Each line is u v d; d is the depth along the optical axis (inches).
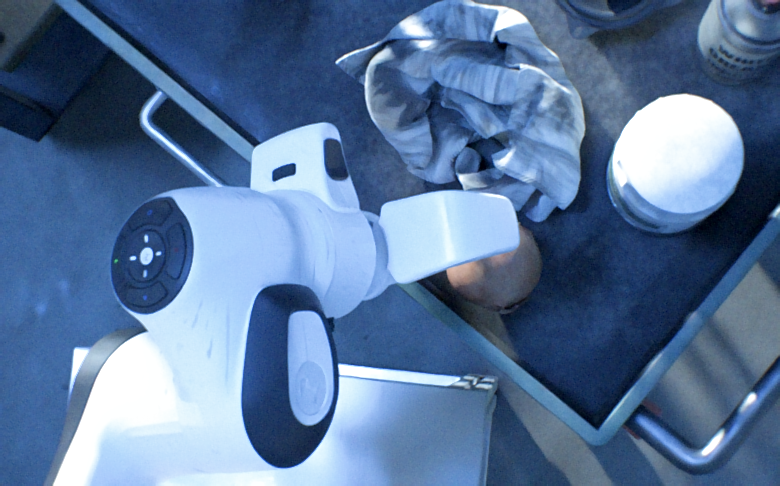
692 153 43.92
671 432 48.29
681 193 43.87
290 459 37.78
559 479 81.39
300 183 41.35
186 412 37.62
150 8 52.48
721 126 43.96
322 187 40.86
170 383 38.01
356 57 50.67
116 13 52.58
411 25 50.28
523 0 51.38
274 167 42.13
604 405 50.26
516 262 48.05
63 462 38.82
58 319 84.31
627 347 50.34
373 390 56.79
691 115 43.99
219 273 36.57
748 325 81.06
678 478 80.86
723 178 43.85
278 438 37.14
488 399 58.39
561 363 50.50
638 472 81.06
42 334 84.34
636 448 81.15
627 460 81.15
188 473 39.45
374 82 50.03
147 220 36.99
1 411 84.26
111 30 50.21
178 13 52.39
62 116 85.04
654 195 44.04
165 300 36.29
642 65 50.90
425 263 41.81
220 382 36.87
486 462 76.39
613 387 50.30
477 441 56.34
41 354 84.27
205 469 38.80
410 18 50.61
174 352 37.01
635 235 50.56
